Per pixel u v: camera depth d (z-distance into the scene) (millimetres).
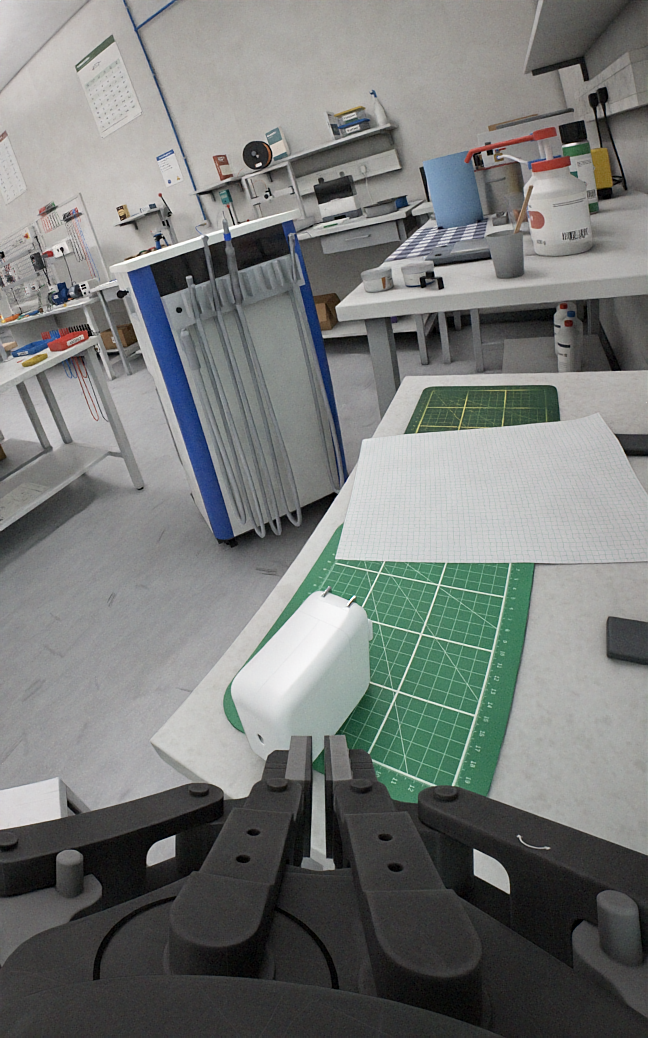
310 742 106
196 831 73
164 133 3616
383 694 222
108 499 2201
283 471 1445
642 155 782
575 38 844
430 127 2217
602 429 320
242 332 1287
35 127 4683
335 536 379
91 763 902
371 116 2440
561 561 240
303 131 2809
